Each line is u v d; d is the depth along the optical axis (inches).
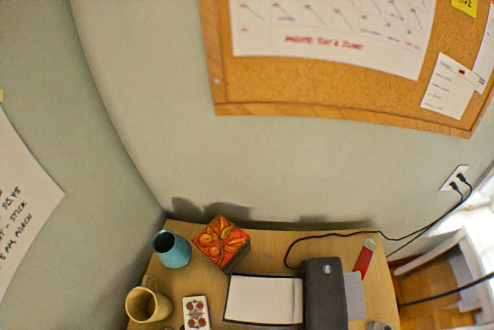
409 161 10.76
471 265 10.21
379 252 13.53
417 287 22.69
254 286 12.29
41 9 3.55
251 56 7.87
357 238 15.47
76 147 9.11
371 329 8.04
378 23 5.09
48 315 4.32
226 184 16.00
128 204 15.09
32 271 4.53
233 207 18.61
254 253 16.14
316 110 9.15
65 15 5.37
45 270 5.45
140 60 8.78
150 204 18.97
